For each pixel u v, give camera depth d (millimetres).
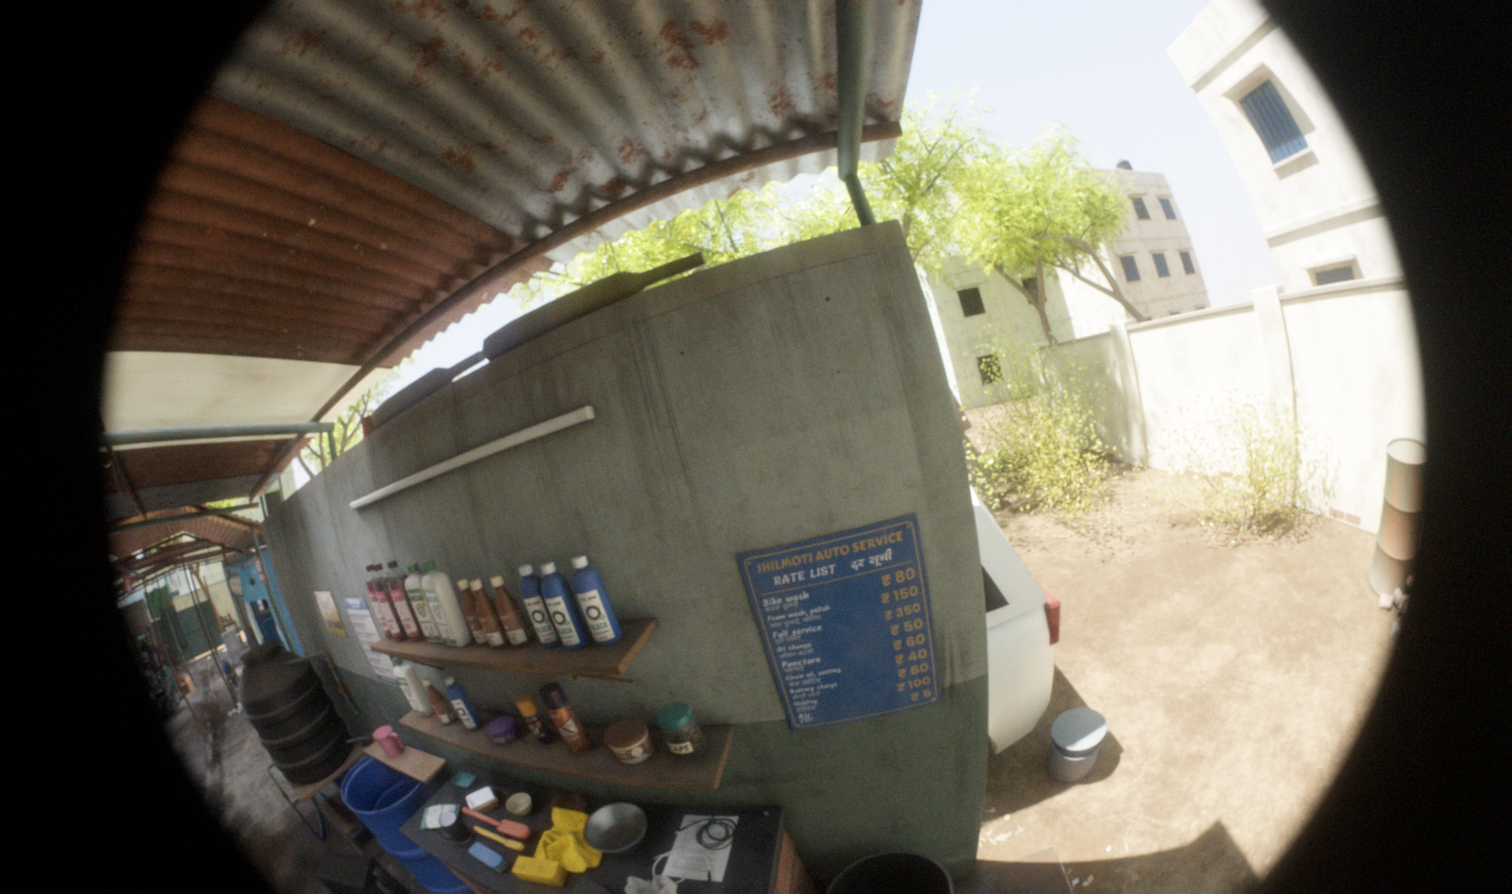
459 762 1105
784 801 874
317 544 1122
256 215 220
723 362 780
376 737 944
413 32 179
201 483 669
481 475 889
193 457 488
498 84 350
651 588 848
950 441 736
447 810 744
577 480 848
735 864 675
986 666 765
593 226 775
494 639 779
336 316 651
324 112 186
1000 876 771
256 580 1455
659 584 845
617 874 638
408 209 503
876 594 778
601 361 814
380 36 149
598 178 674
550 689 802
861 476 766
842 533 776
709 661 849
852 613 788
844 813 856
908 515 756
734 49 444
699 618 840
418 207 510
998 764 1389
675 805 930
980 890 745
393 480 956
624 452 825
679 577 836
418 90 274
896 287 722
